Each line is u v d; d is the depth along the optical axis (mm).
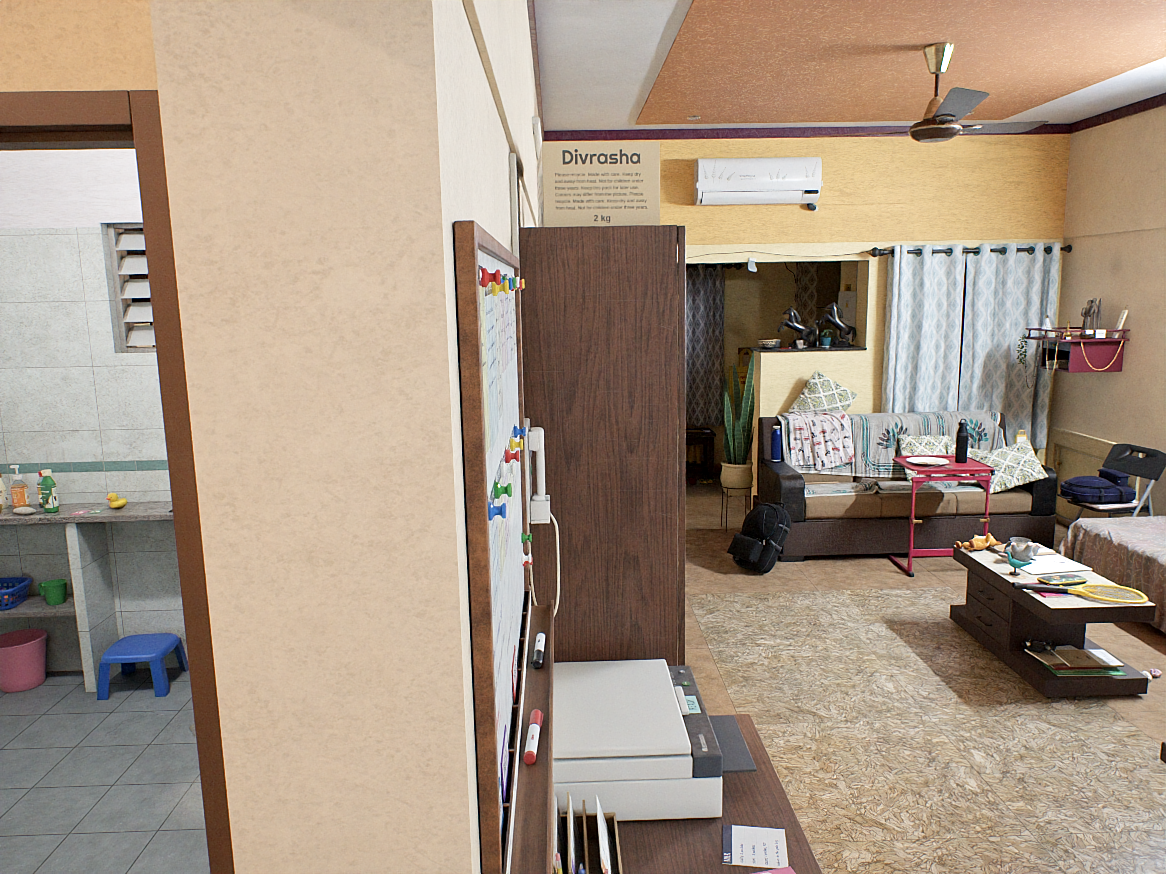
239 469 782
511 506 1455
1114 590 3932
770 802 1812
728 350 8494
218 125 731
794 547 5777
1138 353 5629
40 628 4275
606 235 2017
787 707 3802
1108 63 4500
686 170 6243
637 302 2046
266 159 737
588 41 3968
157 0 713
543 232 2012
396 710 826
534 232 2011
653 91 4939
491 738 910
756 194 6094
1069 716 3676
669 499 2131
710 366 8457
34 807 3157
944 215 6356
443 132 773
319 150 737
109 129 1078
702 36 3881
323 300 759
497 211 1481
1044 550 4520
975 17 3680
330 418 776
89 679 4066
